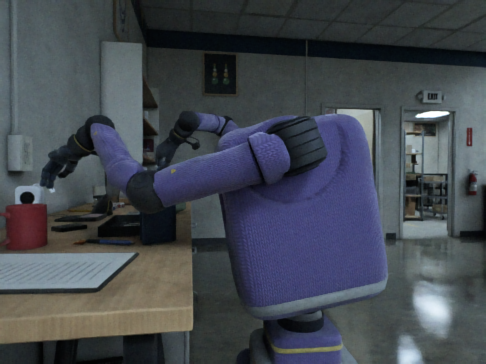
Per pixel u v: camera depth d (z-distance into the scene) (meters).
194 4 3.832
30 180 1.228
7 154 1.071
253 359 0.901
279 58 4.781
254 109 4.740
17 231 0.718
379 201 5.079
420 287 2.945
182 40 4.560
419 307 2.503
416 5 3.847
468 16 4.123
